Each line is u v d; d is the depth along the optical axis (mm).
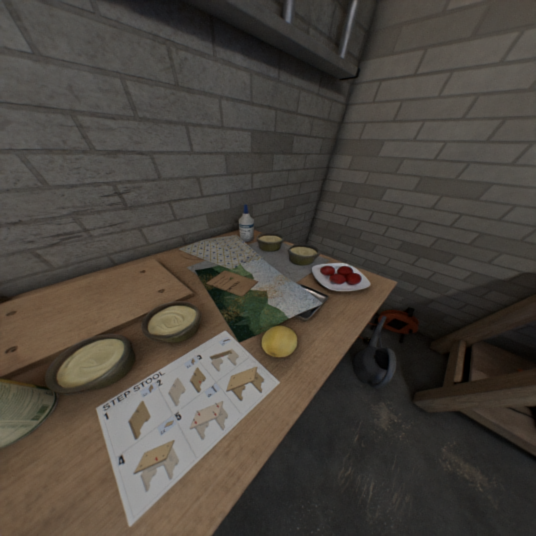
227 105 503
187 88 427
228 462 215
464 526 612
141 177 469
